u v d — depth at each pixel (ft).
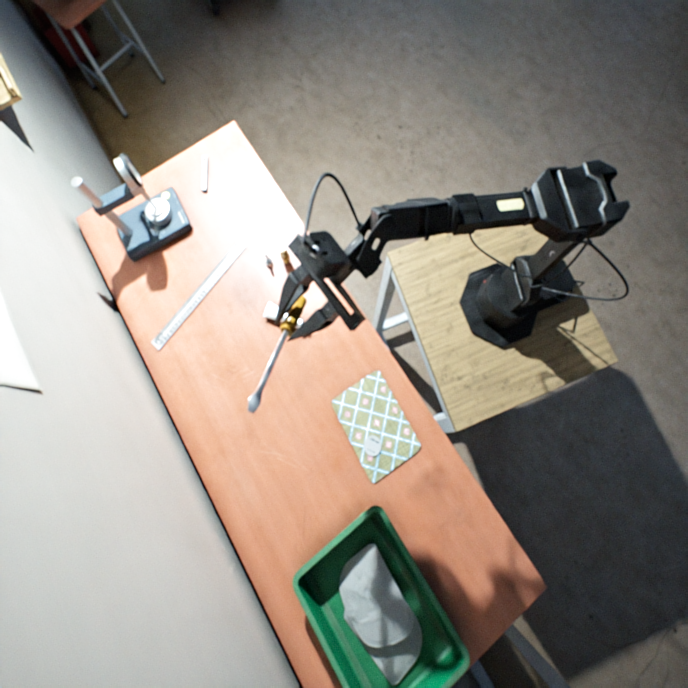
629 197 6.191
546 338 2.964
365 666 2.135
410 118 6.657
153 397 2.534
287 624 2.204
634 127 6.574
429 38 7.168
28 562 1.081
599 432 5.180
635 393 5.322
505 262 3.144
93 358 2.078
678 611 4.600
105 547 1.387
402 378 2.594
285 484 2.413
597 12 7.325
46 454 1.372
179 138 6.571
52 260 2.276
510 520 4.887
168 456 2.258
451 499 2.382
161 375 2.610
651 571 4.719
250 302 2.753
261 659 1.957
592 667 4.451
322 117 6.675
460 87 6.840
